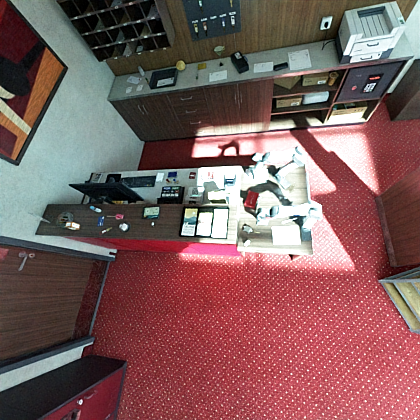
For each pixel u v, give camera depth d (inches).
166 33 75.68
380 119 101.81
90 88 88.34
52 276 75.93
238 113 99.93
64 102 76.47
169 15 77.72
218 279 89.65
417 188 65.25
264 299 82.85
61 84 75.23
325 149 102.11
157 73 95.43
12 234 60.53
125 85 99.09
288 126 107.01
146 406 77.81
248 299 84.11
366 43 67.31
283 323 78.37
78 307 87.24
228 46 86.22
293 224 62.27
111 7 69.62
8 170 59.40
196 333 83.52
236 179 72.47
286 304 80.53
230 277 88.89
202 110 100.03
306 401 68.67
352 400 66.38
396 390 65.09
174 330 85.73
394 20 64.24
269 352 75.90
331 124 102.54
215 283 89.29
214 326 83.07
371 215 86.06
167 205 59.79
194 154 118.91
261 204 66.92
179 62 90.81
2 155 57.07
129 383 81.94
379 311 73.48
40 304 71.78
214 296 87.37
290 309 79.60
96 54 86.20
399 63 73.22
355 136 101.26
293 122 107.28
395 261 75.12
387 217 79.99
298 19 75.58
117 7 69.48
